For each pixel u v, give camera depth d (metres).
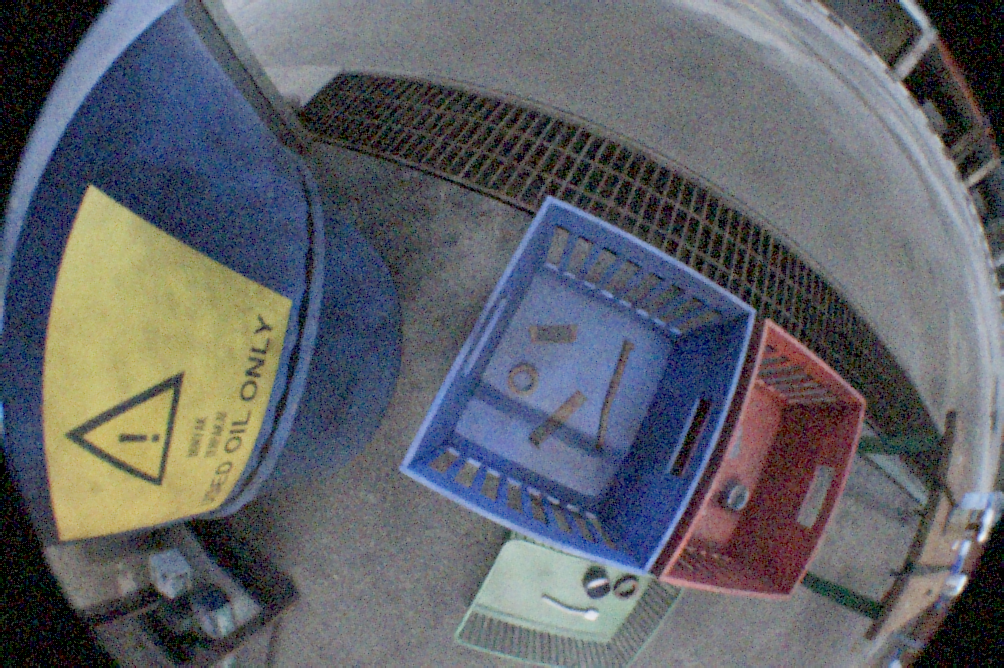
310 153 0.683
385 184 0.653
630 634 0.420
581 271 0.514
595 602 0.477
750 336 0.371
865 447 0.350
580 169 0.864
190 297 0.138
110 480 0.069
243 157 0.179
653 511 0.350
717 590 0.275
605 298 0.561
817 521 0.304
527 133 0.680
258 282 0.210
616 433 0.543
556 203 0.374
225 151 0.154
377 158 0.670
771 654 0.388
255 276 0.205
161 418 0.119
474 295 0.601
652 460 0.433
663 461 0.400
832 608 0.396
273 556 0.484
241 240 0.184
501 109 0.707
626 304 0.546
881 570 0.388
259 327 0.214
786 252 0.641
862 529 0.458
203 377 0.157
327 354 0.332
